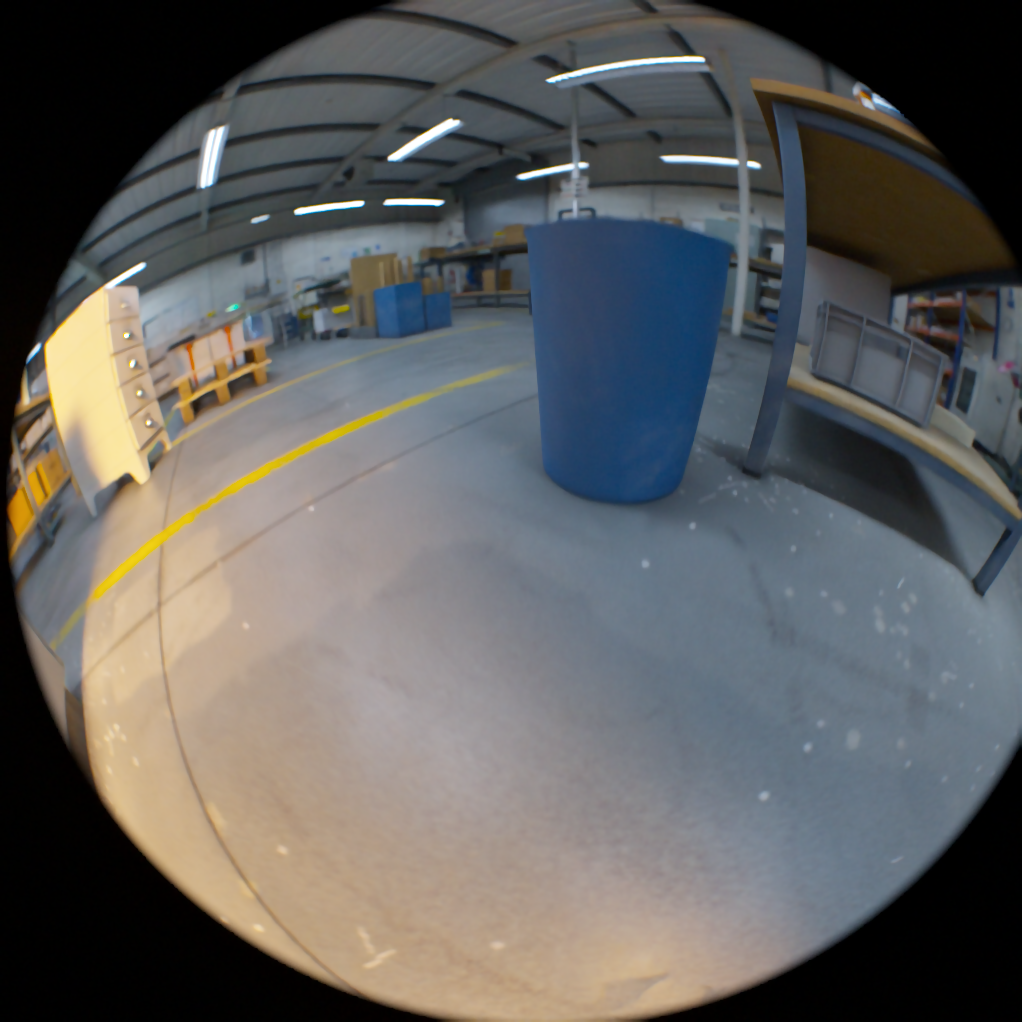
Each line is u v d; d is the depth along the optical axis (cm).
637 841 17.1
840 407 42.8
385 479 60.4
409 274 198.0
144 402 65.4
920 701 18.4
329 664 30.4
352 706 26.8
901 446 36.4
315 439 77.4
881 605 32.7
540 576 42.1
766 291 412.4
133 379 55.9
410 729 25.8
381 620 36.0
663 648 33.3
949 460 28.7
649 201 432.4
